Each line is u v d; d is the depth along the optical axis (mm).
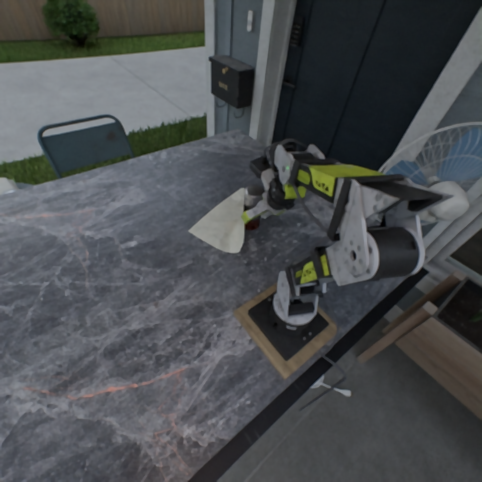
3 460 450
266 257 776
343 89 1393
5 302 631
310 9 1363
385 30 1158
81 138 1481
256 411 515
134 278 698
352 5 1218
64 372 539
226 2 1590
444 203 799
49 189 916
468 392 989
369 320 665
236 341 604
